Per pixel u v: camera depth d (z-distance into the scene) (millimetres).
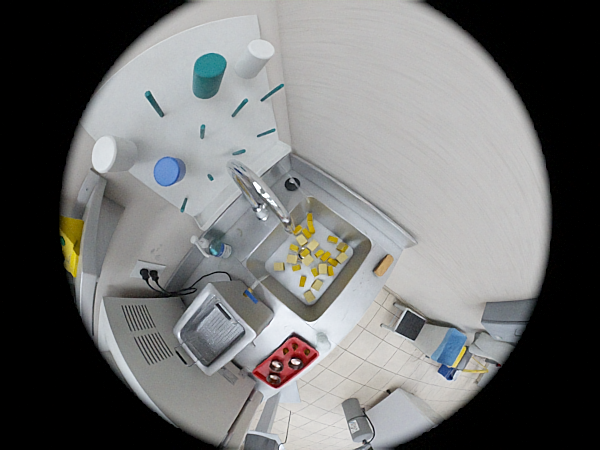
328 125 358
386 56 116
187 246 401
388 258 458
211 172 325
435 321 851
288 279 652
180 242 363
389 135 259
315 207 661
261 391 271
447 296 471
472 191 170
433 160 216
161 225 269
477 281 250
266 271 656
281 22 116
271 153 464
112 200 109
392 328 893
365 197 500
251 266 531
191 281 457
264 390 275
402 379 695
